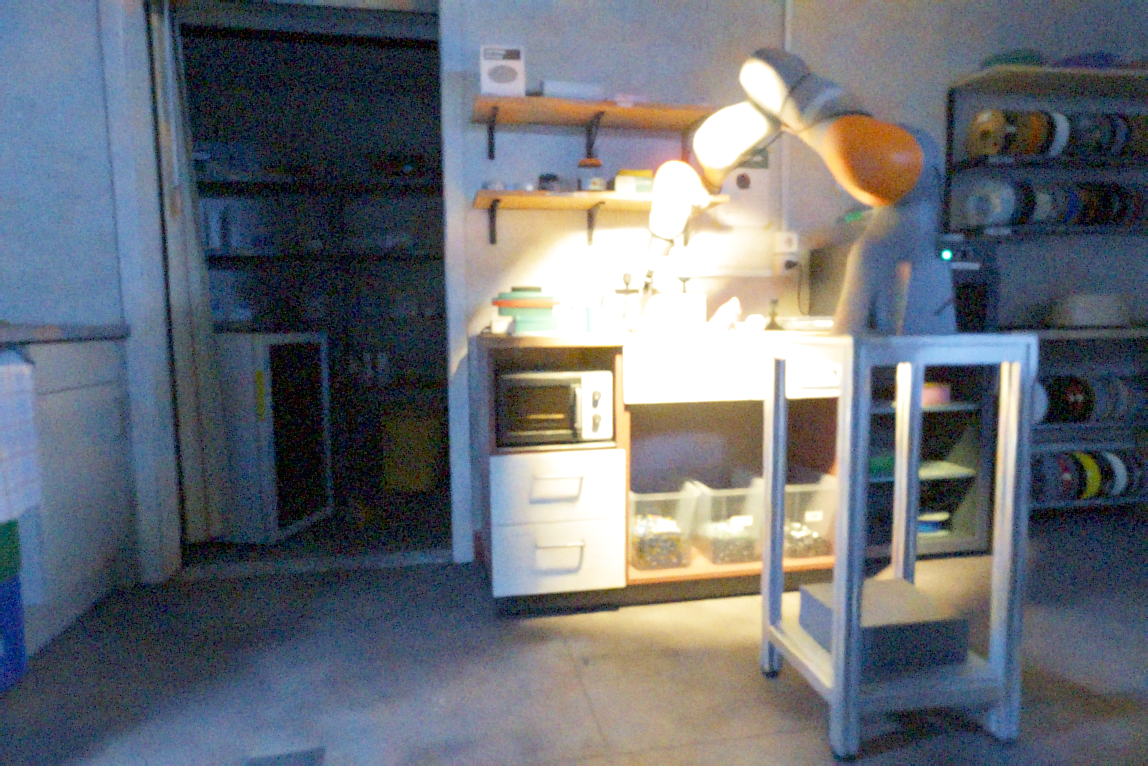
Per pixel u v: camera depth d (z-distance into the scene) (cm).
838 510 137.0
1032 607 213.6
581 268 258.7
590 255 258.8
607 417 209.4
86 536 207.7
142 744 149.1
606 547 208.0
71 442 200.7
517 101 224.5
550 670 178.4
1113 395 269.1
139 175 230.4
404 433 365.9
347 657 186.4
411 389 403.9
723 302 270.0
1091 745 145.7
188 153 259.9
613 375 209.6
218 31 311.4
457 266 249.1
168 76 242.1
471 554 260.0
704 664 180.5
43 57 221.0
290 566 256.2
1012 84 272.3
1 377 153.2
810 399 250.5
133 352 232.4
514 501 201.6
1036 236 292.5
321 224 423.7
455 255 248.6
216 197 411.5
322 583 239.9
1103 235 289.7
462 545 259.0
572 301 259.2
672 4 255.4
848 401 132.4
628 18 253.0
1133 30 291.2
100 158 226.4
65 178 225.2
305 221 421.8
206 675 177.7
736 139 179.0
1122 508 311.8
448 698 165.6
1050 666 177.8
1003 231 266.1
